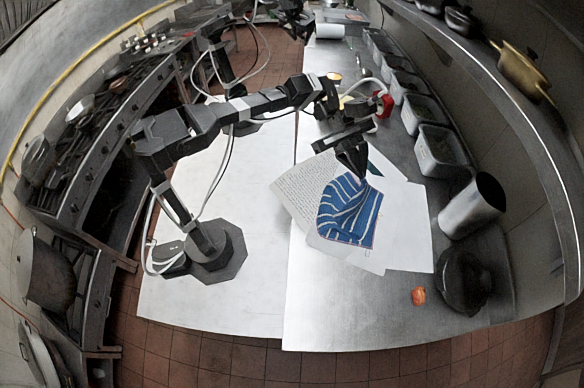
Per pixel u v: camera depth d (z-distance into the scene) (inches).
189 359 38.92
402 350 40.43
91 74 41.85
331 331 16.45
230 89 30.43
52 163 27.79
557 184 5.00
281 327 20.37
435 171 23.71
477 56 11.02
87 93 42.42
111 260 38.82
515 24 9.20
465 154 22.44
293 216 22.25
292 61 110.00
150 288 21.71
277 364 39.80
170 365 37.41
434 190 24.19
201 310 20.92
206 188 29.40
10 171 17.59
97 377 26.39
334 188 22.63
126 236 46.64
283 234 26.00
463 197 17.53
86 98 39.48
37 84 21.53
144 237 12.40
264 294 22.22
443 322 16.11
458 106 25.08
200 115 11.78
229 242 23.25
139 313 19.91
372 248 20.26
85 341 24.40
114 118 37.38
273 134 35.10
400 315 16.90
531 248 12.45
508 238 16.07
